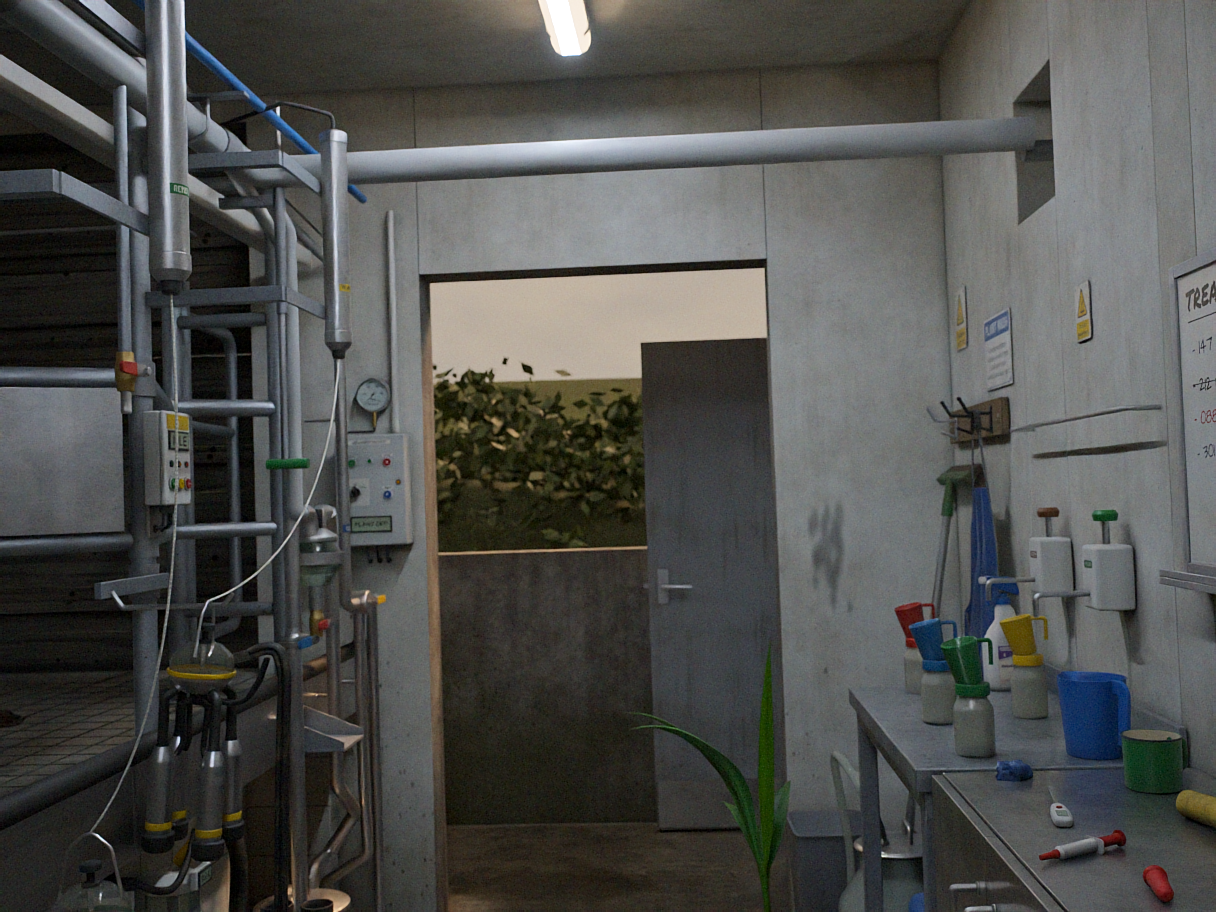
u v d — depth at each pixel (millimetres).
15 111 2213
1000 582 2623
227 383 3855
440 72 3720
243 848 2415
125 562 4032
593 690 5101
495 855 4670
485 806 5115
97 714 3170
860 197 3747
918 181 3737
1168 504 2064
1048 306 2700
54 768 2511
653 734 5078
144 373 2159
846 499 3721
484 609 5142
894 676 3695
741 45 3579
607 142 2815
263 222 2983
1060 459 2653
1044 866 1500
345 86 3816
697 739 2547
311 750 2967
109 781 2115
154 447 2418
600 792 5085
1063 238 2578
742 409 4940
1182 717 2037
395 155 2842
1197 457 1903
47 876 1904
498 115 3830
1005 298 3057
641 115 3800
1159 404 2077
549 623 5122
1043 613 2824
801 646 3716
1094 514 2258
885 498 3714
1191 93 1913
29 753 2677
